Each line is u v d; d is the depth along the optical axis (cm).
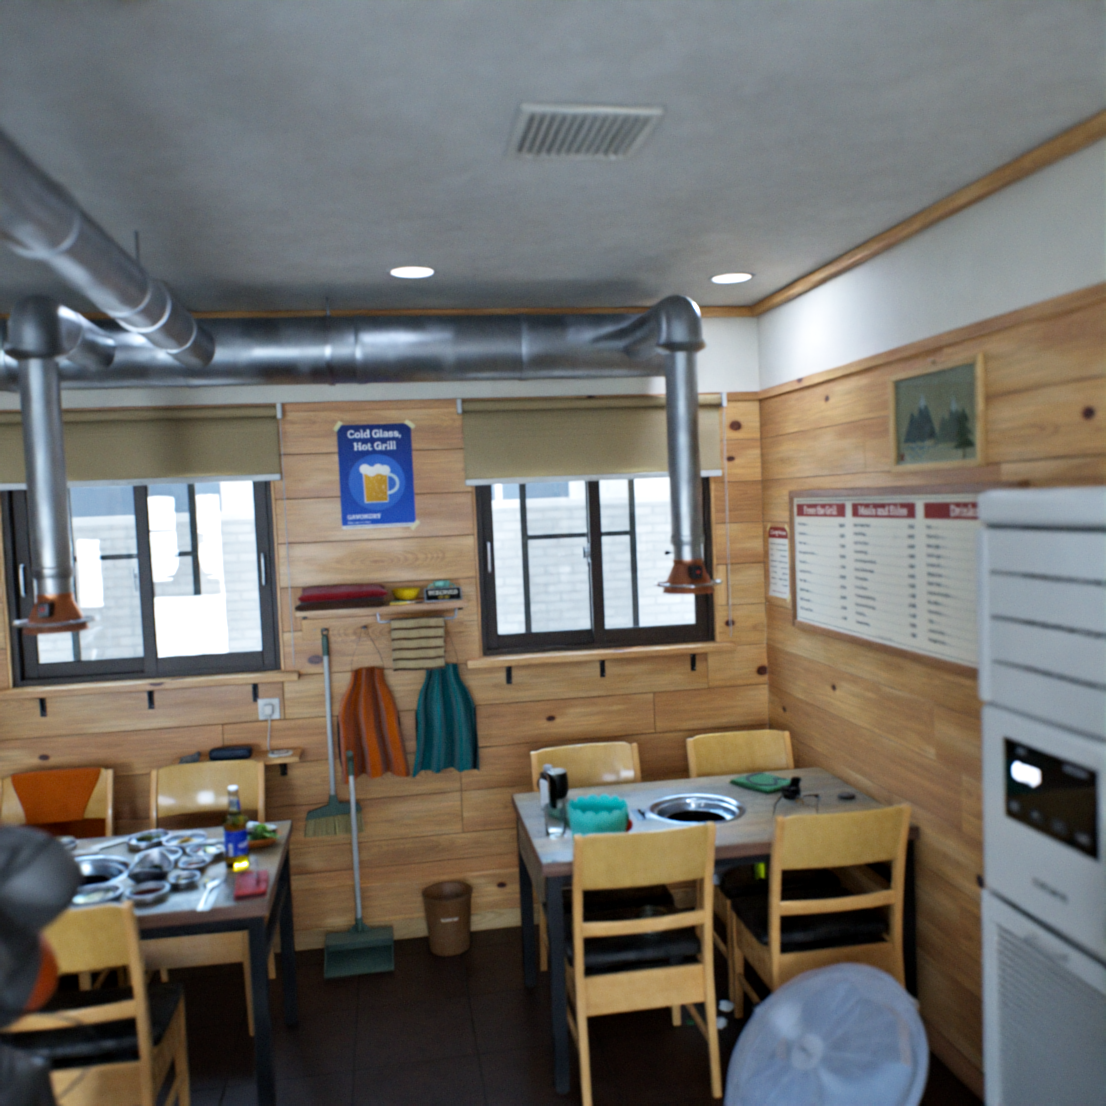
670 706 437.6
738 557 439.4
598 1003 299.2
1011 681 217.4
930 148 239.7
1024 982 218.0
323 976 387.9
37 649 400.9
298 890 413.9
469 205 270.0
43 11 158.1
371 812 418.7
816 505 381.4
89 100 192.4
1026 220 253.4
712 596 440.6
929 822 314.2
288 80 187.1
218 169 233.7
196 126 207.4
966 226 279.1
